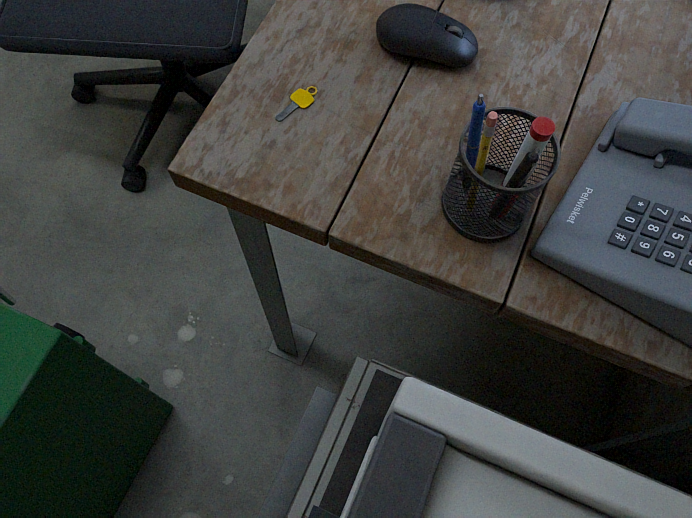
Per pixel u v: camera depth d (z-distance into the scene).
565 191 0.582
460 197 0.576
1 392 0.701
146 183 1.444
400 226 0.566
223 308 1.320
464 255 0.555
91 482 0.988
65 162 1.466
